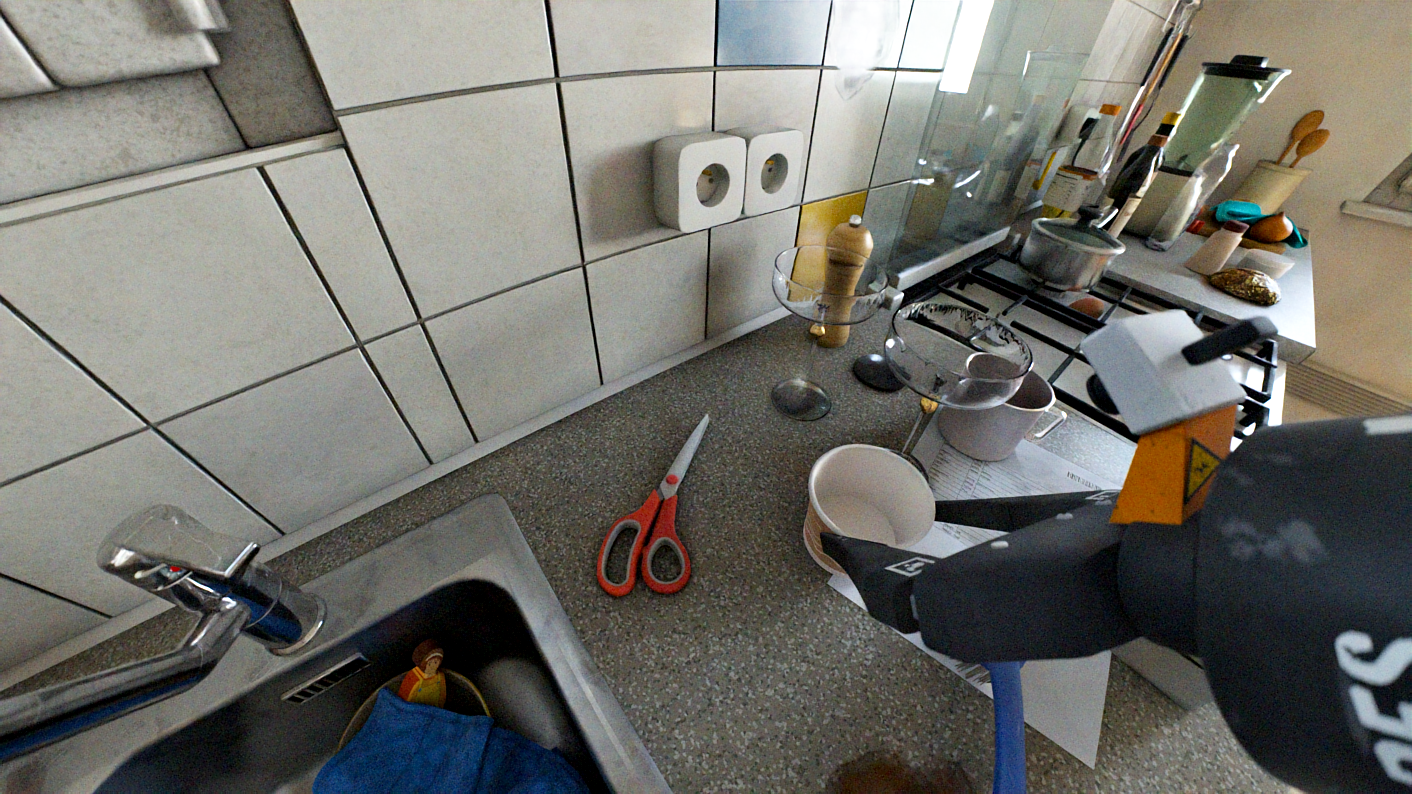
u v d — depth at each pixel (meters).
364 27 0.201
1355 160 0.910
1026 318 0.686
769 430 0.450
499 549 0.352
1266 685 0.072
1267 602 0.072
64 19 0.145
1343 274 1.002
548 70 0.269
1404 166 0.861
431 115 0.246
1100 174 1.021
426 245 0.291
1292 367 1.127
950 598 0.135
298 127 0.230
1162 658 0.244
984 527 0.255
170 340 0.224
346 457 0.343
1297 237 0.830
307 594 0.300
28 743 0.111
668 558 0.349
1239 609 0.076
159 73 0.173
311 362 0.288
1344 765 0.062
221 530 0.305
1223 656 0.078
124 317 0.204
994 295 0.745
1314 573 0.067
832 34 0.379
